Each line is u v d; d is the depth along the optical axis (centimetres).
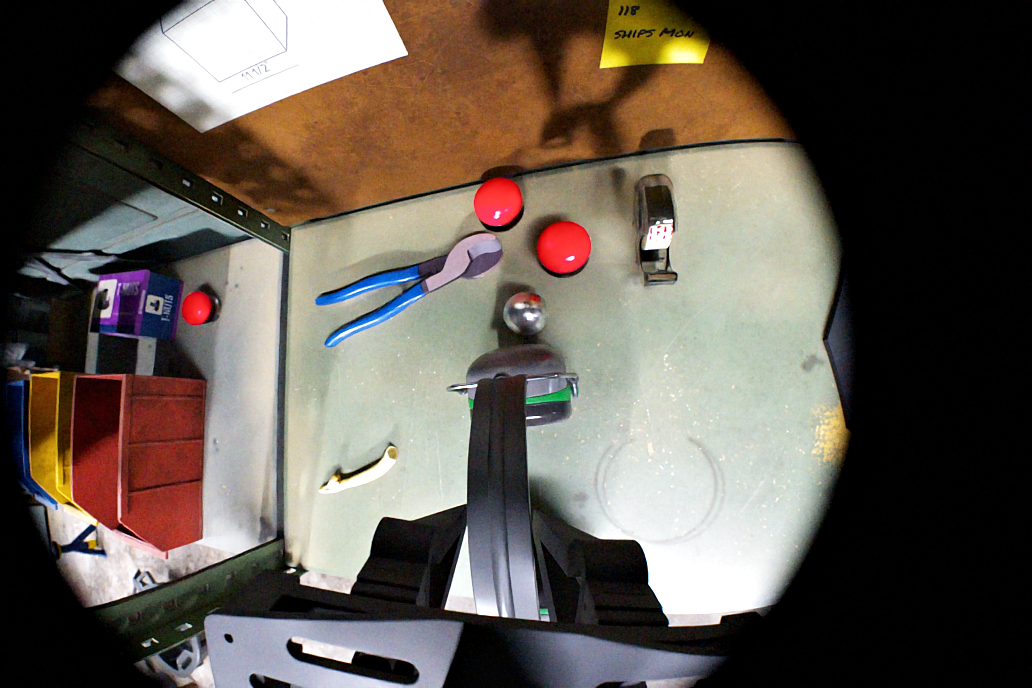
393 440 41.8
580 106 29.2
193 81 24.8
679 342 32.9
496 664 7.1
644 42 22.3
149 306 52.9
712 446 30.9
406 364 42.4
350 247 47.2
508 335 38.7
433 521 14.9
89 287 73.6
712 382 31.5
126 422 41.5
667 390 32.9
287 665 8.0
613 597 9.6
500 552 16.4
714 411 31.2
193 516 49.5
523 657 7.0
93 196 40.8
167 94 25.5
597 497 33.8
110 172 36.8
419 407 41.2
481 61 25.0
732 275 31.8
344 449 43.9
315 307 47.9
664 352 33.3
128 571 176.5
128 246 55.9
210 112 28.2
